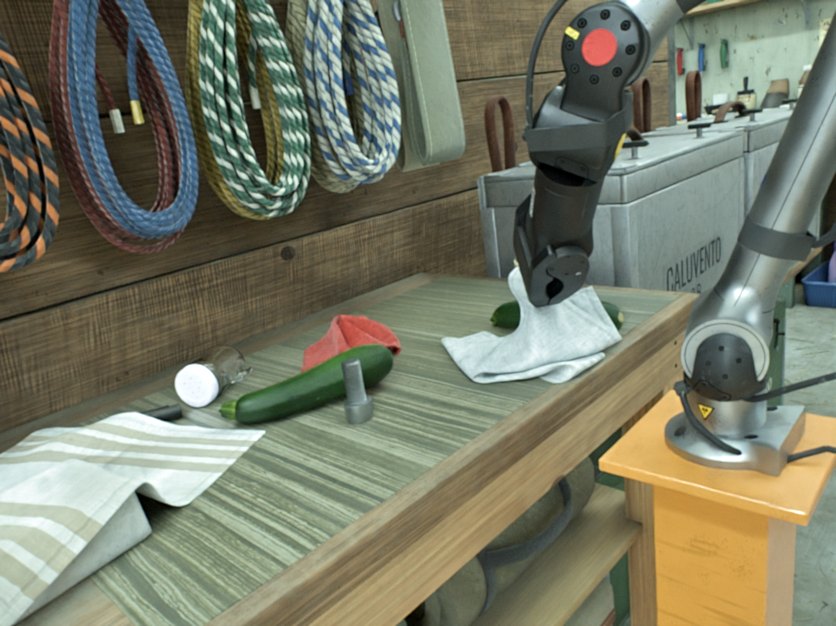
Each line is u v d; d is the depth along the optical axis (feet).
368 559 1.631
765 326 1.731
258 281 3.436
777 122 5.041
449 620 2.620
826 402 7.120
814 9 10.126
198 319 3.213
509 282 2.725
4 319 2.667
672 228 3.807
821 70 1.528
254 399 2.288
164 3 2.925
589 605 3.291
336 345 2.798
